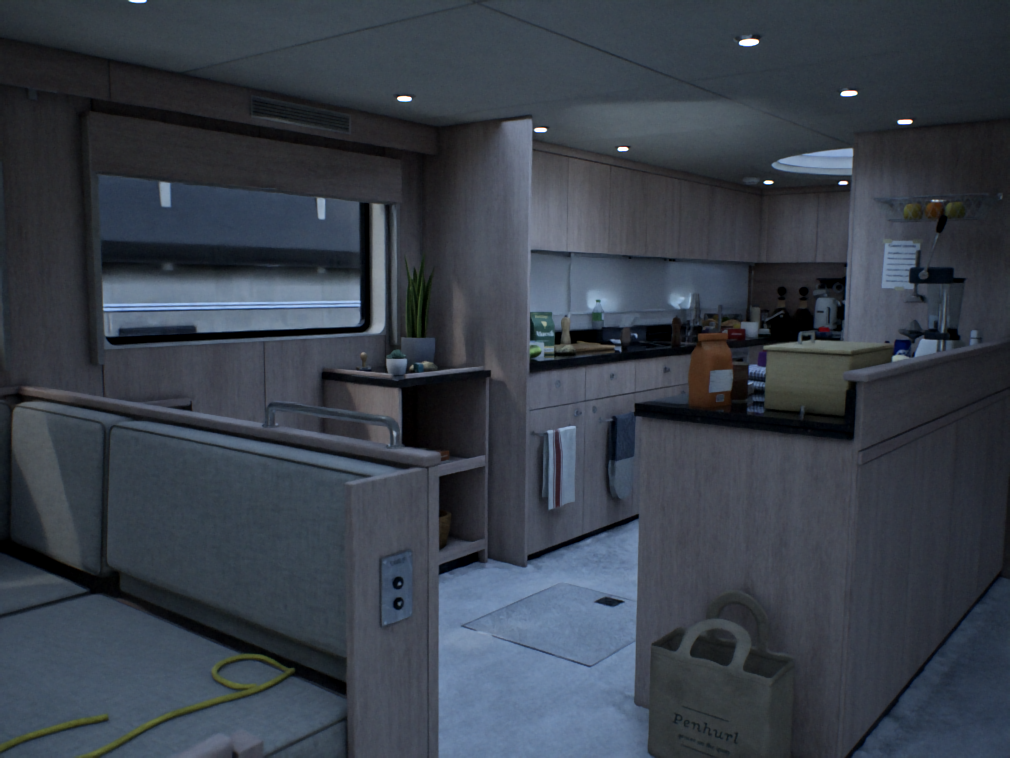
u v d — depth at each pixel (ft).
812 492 7.524
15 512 8.629
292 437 6.501
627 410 15.014
